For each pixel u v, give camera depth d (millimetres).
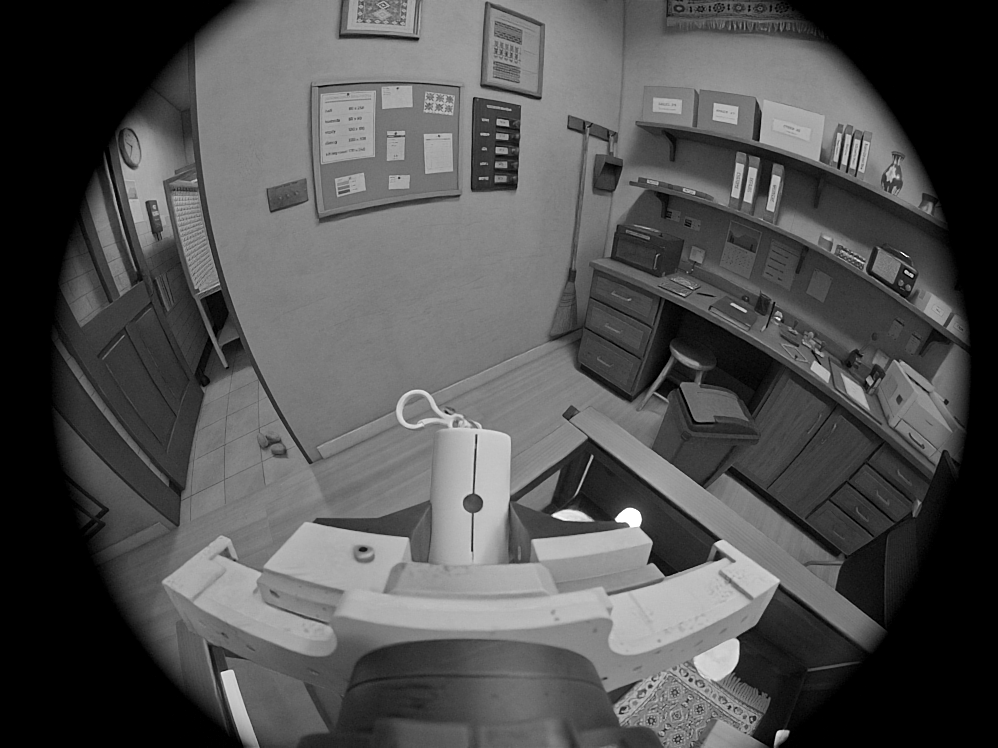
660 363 1764
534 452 354
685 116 932
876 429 521
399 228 1038
